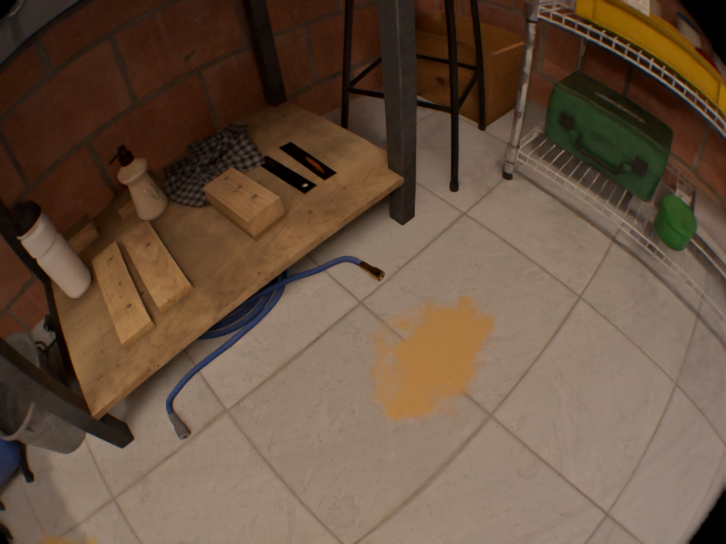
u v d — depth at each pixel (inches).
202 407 25.19
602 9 16.24
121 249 27.35
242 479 22.09
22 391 14.17
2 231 21.60
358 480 21.65
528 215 32.28
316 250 32.16
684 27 13.95
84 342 22.65
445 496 20.41
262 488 21.69
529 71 25.21
